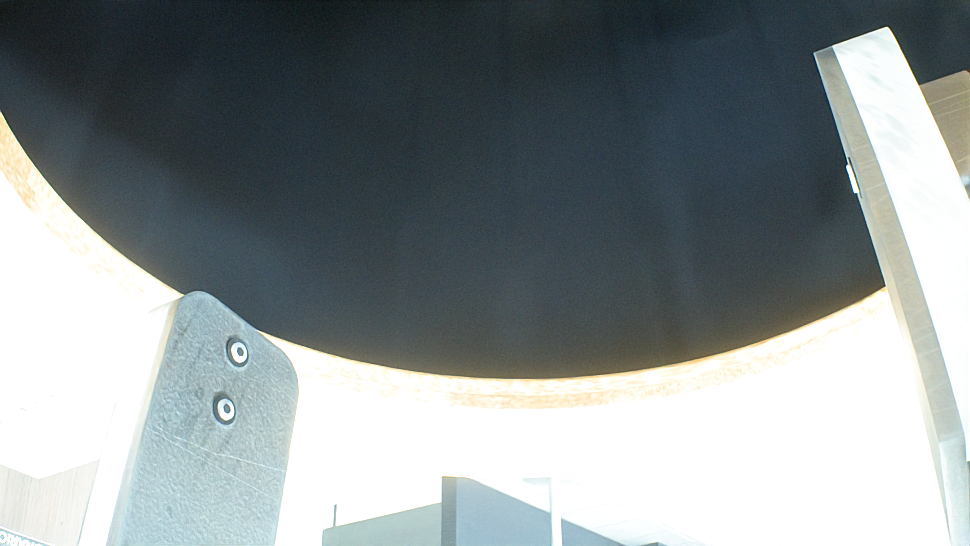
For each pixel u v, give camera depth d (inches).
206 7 9.28
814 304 8.34
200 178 8.53
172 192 8.20
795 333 6.77
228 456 3.63
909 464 134.99
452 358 9.08
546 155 10.49
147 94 8.23
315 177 9.54
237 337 3.92
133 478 3.12
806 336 6.68
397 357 8.94
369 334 8.96
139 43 8.25
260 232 8.83
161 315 3.65
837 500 149.35
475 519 128.96
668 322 9.09
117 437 3.31
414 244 9.67
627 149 10.31
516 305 9.48
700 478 134.71
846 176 8.54
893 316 6.11
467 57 11.27
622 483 135.43
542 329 9.33
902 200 2.05
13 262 5.17
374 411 7.09
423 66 11.02
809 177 8.88
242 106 9.27
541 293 9.55
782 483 138.92
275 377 4.08
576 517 150.50
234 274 8.43
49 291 5.47
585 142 10.51
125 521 3.02
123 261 5.71
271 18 10.07
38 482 61.87
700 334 8.89
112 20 7.92
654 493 140.28
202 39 9.10
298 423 7.29
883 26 8.50
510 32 11.57
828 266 8.38
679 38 10.77
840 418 7.53
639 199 9.92
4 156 4.52
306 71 10.12
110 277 5.54
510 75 11.17
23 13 6.68
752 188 9.31
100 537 3.01
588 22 11.50
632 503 144.57
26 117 6.72
